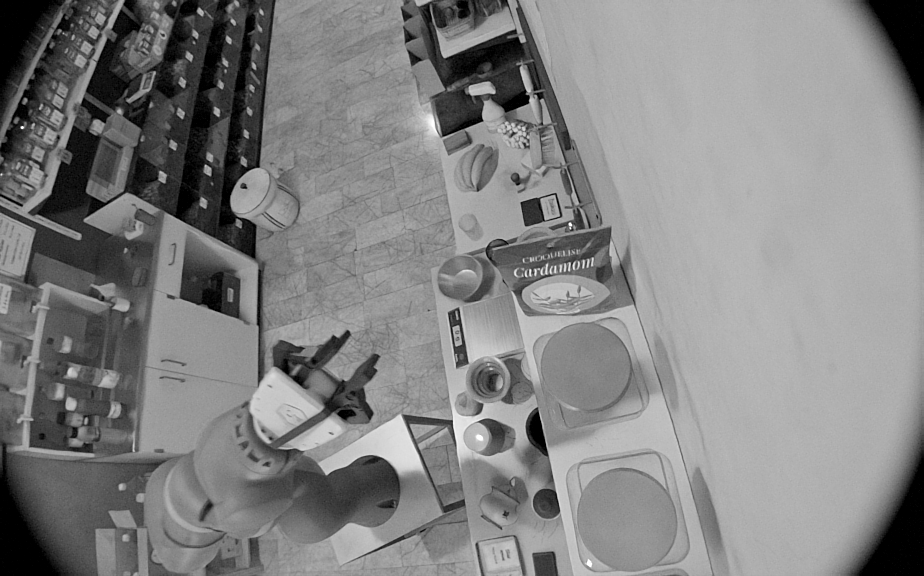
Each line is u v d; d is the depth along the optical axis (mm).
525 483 1144
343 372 2462
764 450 239
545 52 928
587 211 1205
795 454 191
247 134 3291
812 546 184
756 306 202
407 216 2673
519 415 1209
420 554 1982
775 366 195
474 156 1519
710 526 504
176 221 2290
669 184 298
